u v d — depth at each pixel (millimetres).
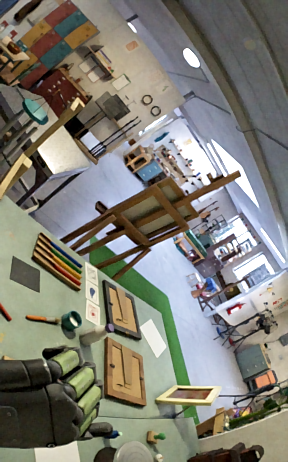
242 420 2279
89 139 5649
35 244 943
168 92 4397
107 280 1286
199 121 6254
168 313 3945
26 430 104
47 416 115
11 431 97
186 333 4120
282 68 1307
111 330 825
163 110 4634
